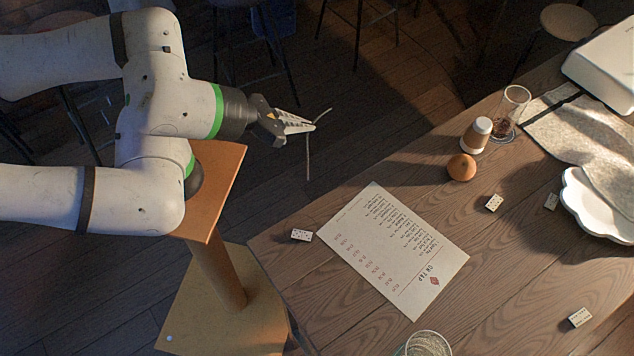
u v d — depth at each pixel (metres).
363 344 0.924
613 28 1.339
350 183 1.141
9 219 0.742
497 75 2.776
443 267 1.018
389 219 1.084
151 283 2.015
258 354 1.843
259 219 2.201
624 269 1.024
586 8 3.152
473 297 0.982
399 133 2.512
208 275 1.565
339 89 2.692
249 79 2.728
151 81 0.703
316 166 2.380
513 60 2.852
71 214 0.763
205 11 2.734
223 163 1.161
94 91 2.654
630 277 1.013
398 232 1.065
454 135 1.232
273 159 2.401
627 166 1.130
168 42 0.744
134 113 0.697
